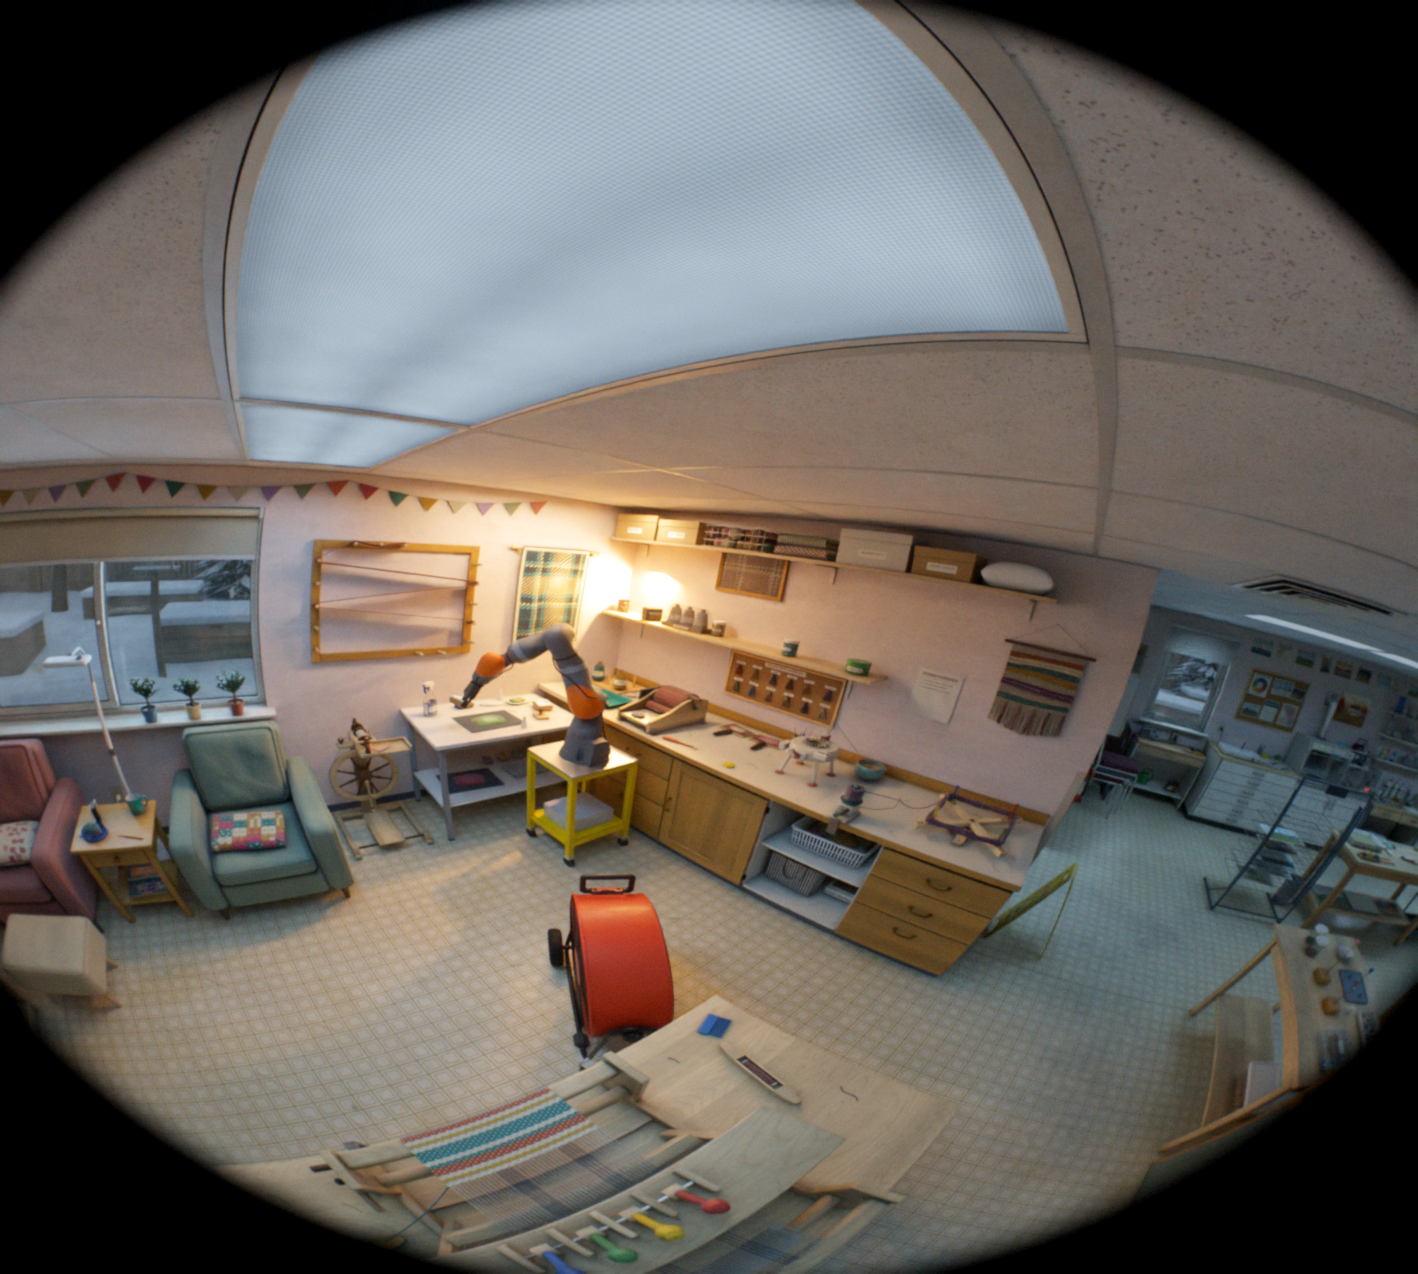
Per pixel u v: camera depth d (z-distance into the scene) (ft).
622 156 0.494
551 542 9.682
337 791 7.027
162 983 1.972
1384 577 1.283
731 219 0.749
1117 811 11.075
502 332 1.535
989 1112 2.291
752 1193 0.542
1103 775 10.870
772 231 0.787
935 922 5.185
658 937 3.885
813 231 0.762
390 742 7.370
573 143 0.433
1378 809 4.714
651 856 8.403
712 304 1.260
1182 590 6.351
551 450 4.275
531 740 10.528
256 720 6.189
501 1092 2.651
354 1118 1.513
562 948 5.037
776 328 1.398
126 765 4.265
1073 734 5.818
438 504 7.713
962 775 6.924
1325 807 6.434
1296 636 7.517
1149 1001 3.569
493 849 7.728
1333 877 4.690
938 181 0.462
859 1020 4.441
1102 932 5.774
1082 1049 3.017
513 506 8.755
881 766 7.623
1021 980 4.909
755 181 0.577
